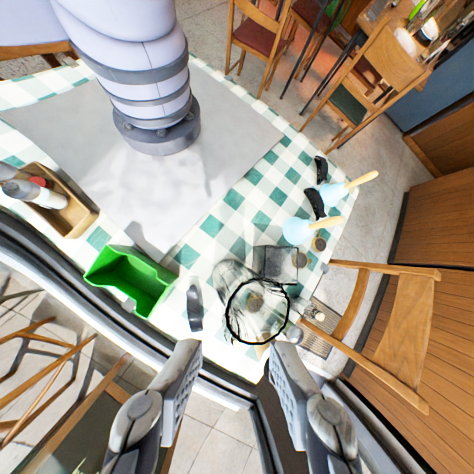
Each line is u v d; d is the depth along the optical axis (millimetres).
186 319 293
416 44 881
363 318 1283
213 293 314
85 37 139
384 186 1663
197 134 341
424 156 2000
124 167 300
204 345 292
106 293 458
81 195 279
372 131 1817
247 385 498
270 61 922
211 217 338
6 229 375
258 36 933
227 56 994
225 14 1545
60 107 284
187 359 55
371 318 1251
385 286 1326
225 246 336
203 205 328
